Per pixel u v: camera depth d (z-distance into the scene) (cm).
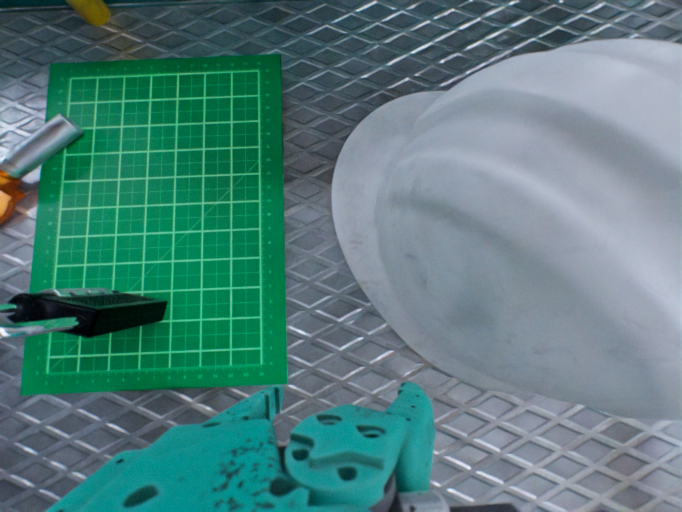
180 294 21.4
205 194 22.4
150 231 22.1
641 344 8.8
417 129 15.9
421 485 6.2
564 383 11.4
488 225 10.2
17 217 22.5
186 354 20.9
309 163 23.0
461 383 20.8
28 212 22.6
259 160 22.7
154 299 20.9
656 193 8.7
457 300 12.5
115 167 22.7
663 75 8.9
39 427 20.6
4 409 20.7
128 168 22.7
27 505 19.9
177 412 20.7
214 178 22.6
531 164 9.8
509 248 10.0
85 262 21.8
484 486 19.9
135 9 24.8
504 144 10.5
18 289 21.8
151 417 20.6
